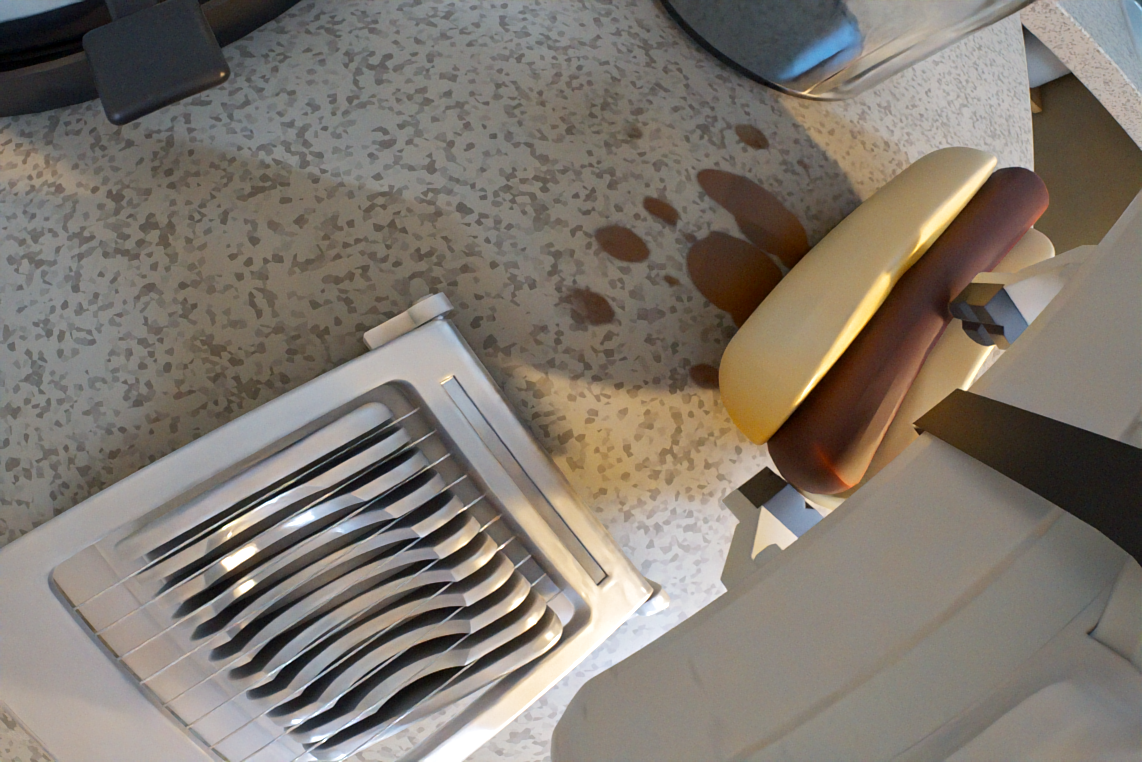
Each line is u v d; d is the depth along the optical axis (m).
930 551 0.076
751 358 0.127
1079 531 0.060
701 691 0.082
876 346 0.136
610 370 0.158
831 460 0.118
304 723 0.104
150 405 0.122
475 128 0.153
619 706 0.090
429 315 0.129
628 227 0.164
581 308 0.157
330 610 0.119
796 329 0.126
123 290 0.122
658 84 0.173
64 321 0.116
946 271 0.150
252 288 0.133
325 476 0.107
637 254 0.163
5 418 0.109
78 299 0.118
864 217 0.153
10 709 0.059
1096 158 0.687
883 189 0.162
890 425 0.132
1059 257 0.117
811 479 0.121
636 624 0.154
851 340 0.133
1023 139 0.242
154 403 0.123
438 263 0.147
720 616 0.096
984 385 0.096
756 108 0.184
